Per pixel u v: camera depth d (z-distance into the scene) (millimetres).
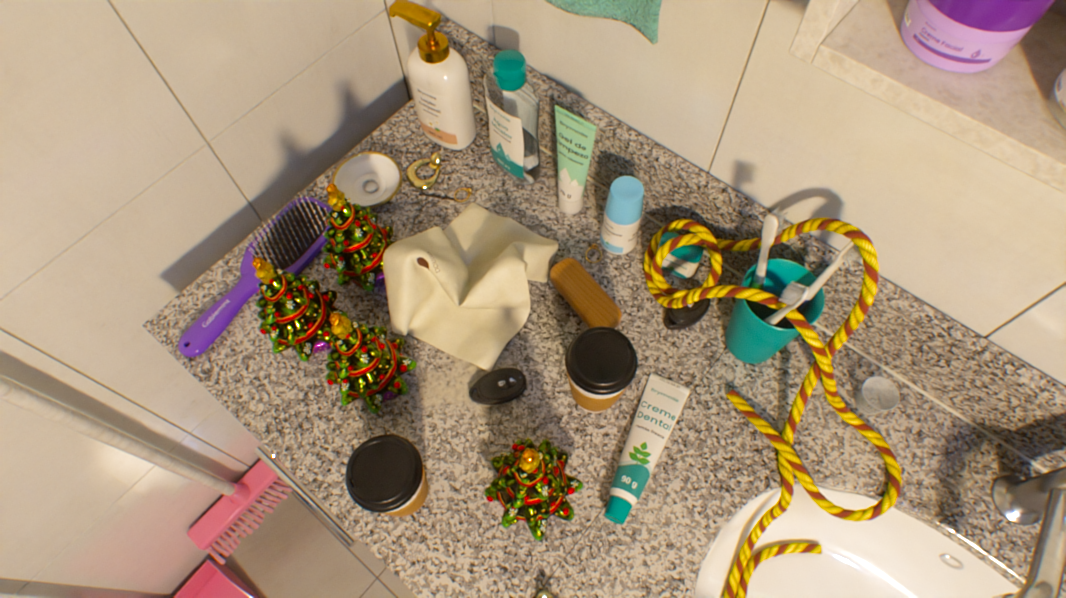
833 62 368
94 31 609
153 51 664
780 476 638
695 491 634
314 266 758
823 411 666
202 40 698
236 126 798
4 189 628
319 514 739
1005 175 472
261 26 744
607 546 613
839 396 673
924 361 639
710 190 671
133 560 1174
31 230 673
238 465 1267
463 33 782
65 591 1071
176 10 658
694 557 607
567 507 587
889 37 367
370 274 701
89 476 956
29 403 739
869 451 647
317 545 1431
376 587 1390
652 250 730
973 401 633
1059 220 469
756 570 736
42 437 844
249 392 691
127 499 1058
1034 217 480
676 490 635
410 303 686
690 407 672
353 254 679
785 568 739
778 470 641
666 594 594
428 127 808
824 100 528
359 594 1385
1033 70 354
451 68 722
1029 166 337
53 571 1018
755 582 732
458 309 720
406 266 681
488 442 660
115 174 710
